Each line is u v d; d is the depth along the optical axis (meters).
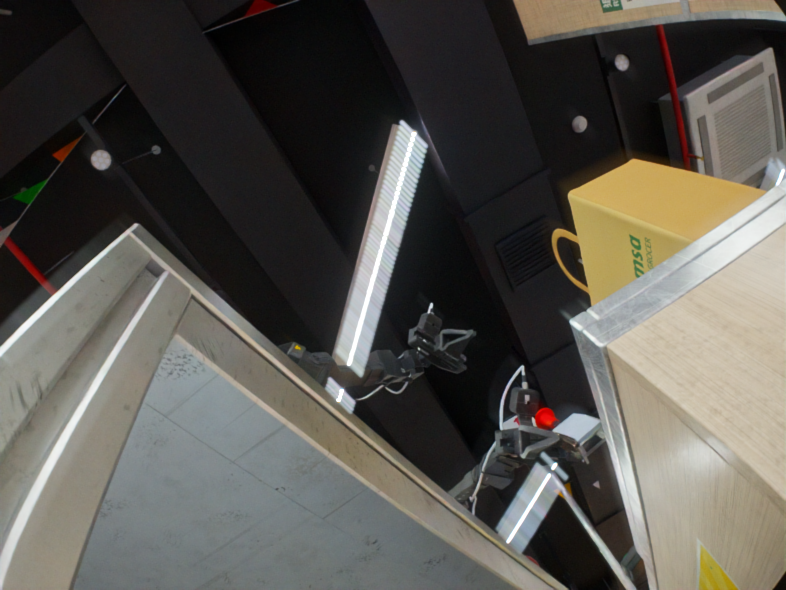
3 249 2.334
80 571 0.259
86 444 0.095
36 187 1.807
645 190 0.563
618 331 0.357
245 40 2.187
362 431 0.257
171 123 1.974
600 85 2.699
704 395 0.273
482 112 2.015
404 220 2.820
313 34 2.246
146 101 1.907
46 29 1.922
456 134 2.035
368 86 2.424
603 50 1.968
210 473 0.243
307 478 0.209
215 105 1.985
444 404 3.597
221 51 2.184
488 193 2.201
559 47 2.541
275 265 2.391
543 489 4.450
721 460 0.254
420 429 3.169
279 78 2.307
